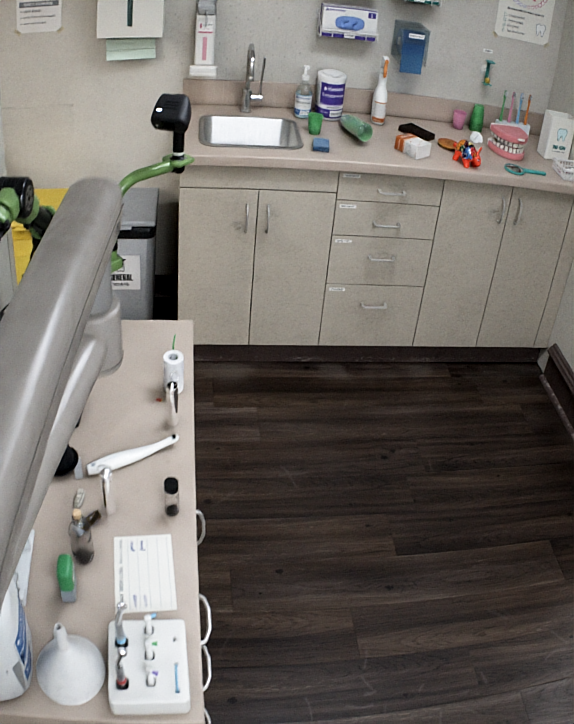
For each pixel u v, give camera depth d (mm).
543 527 2445
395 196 2639
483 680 1939
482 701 1881
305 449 2653
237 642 1984
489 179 2614
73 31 2611
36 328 458
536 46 2892
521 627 2097
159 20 2537
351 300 2870
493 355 3197
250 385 2907
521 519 2470
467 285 2904
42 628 998
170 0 2611
